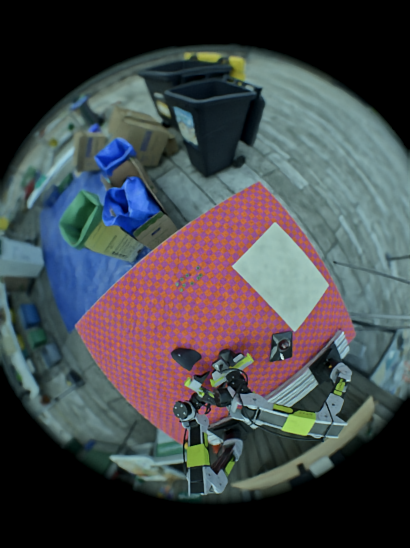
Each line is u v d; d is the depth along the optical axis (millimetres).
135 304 542
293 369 515
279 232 564
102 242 857
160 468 499
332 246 1434
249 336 531
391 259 1330
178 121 836
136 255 1400
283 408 237
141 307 541
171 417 493
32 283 1358
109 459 737
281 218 570
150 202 797
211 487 110
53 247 1445
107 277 1403
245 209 573
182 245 560
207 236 563
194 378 434
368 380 561
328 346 495
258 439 778
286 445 570
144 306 541
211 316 538
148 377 514
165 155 1544
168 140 1281
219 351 526
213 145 995
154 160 1399
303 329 530
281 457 478
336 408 184
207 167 1282
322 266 552
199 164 1312
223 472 173
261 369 518
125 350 524
